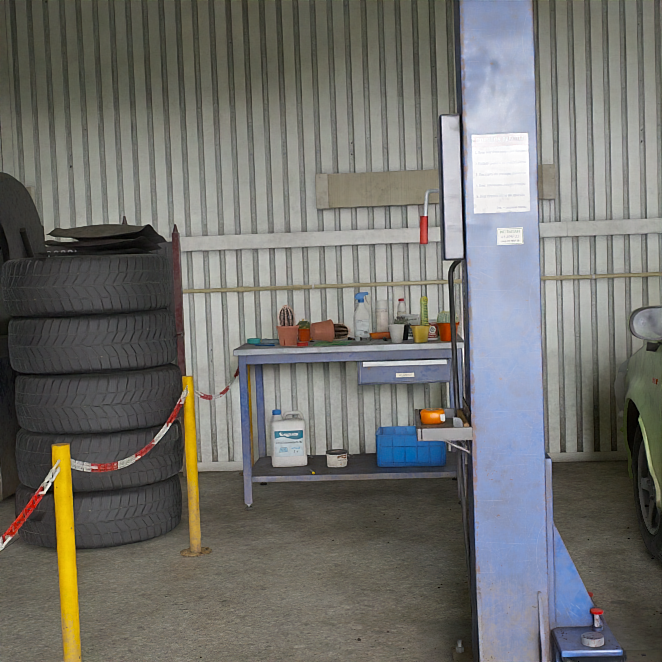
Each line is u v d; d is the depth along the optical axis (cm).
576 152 613.2
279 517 512.3
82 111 629.4
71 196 633.3
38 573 430.9
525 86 280.5
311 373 632.0
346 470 541.6
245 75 621.9
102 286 456.1
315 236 619.8
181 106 626.0
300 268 626.6
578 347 621.9
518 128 281.3
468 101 281.6
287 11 617.3
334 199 615.1
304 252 627.5
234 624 360.0
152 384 467.5
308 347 520.9
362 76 617.3
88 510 461.1
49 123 630.3
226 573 420.9
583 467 605.9
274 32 618.5
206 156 625.5
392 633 345.4
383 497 547.6
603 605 365.1
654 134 609.9
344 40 616.7
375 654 327.3
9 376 572.9
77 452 457.9
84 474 457.9
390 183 612.6
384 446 545.9
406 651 328.8
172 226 631.0
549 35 609.6
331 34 618.3
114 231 489.2
